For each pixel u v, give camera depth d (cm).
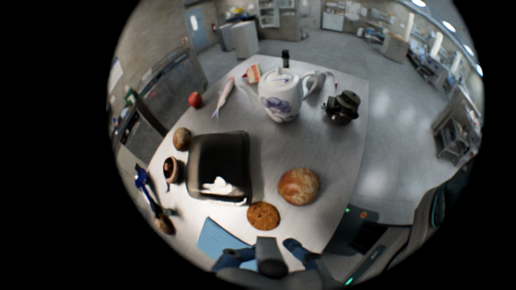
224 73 227.9
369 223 41.5
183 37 118.4
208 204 19.7
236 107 45.0
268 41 352.2
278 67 30.0
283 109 32.3
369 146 116.4
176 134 28.0
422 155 91.7
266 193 24.9
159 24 60.1
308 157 31.9
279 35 343.7
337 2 382.4
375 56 290.1
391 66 255.8
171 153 28.1
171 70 86.1
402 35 326.1
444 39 158.7
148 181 14.0
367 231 35.2
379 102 162.4
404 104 158.4
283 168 29.8
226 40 294.9
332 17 415.2
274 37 355.9
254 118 41.3
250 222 17.9
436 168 68.1
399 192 71.3
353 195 82.8
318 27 474.9
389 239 8.0
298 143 35.0
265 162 30.9
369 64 248.4
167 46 96.0
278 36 347.7
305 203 20.1
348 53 284.3
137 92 60.7
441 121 93.0
